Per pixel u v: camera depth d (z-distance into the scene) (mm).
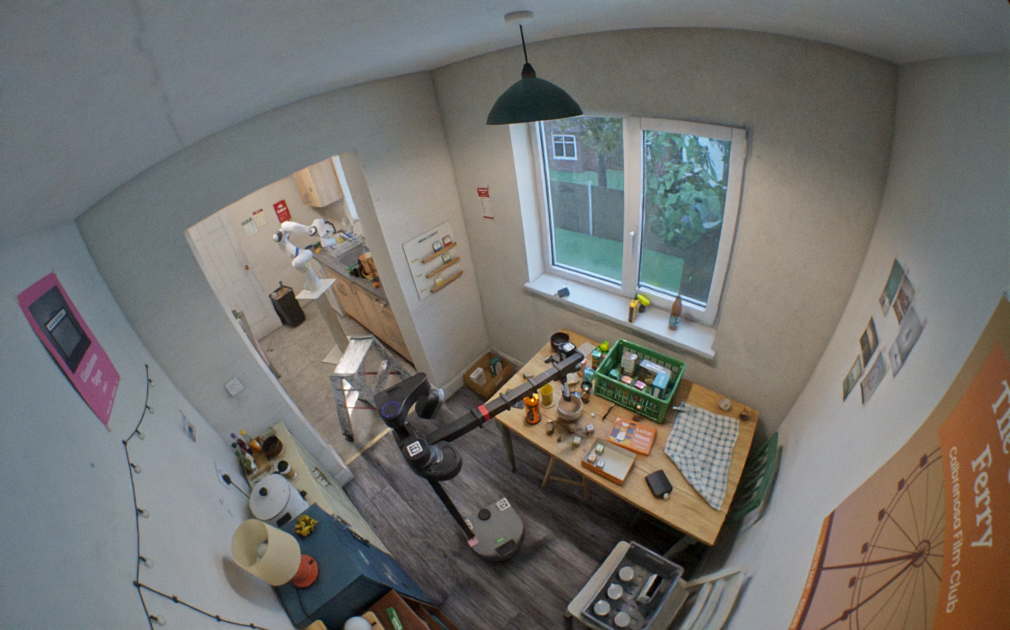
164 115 472
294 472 1405
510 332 2698
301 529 1024
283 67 635
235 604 572
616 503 1845
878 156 507
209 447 1232
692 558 1417
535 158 1829
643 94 1070
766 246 1025
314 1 333
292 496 1169
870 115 463
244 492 1286
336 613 856
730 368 1415
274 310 4191
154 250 1020
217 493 1006
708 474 1189
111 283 884
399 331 2821
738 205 1153
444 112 1874
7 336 212
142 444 678
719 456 1237
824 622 227
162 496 624
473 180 2052
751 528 966
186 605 393
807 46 513
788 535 616
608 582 1144
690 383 1605
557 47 1178
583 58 1138
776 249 996
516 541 1654
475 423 1124
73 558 177
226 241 3424
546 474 1935
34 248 368
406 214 1995
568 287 2101
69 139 216
